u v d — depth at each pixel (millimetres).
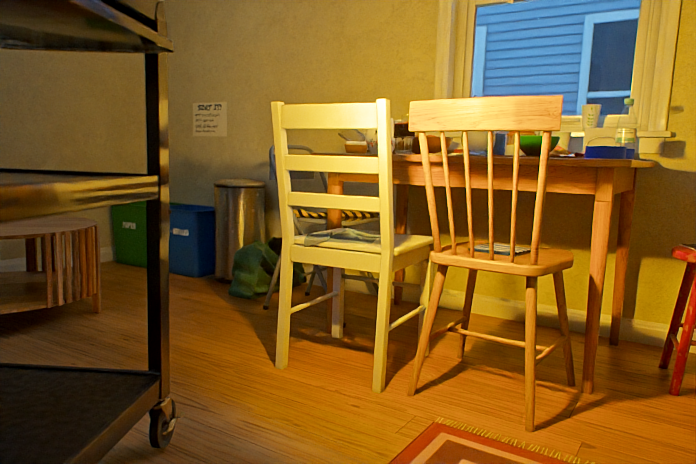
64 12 908
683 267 2271
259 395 1726
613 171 1708
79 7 872
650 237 2322
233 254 3174
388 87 2893
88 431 1085
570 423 1609
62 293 2298
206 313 2599
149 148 1309
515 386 1860
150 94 1292
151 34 1100
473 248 1646
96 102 3611
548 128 1413
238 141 3481
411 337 2337
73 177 1182
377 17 2889
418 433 1518
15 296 2358
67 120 3463
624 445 1496
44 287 2524
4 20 986
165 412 1365
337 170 1751
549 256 1724
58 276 2276
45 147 3367
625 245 2261
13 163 3225
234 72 3443
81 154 3559
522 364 2066
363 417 1600
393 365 2012
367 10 2916
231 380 1835
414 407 1676
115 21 960
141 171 3942
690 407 1751
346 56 3009
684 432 1584
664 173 2274
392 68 2871
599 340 2384
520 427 1573
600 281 1761
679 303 2007
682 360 1827
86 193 968
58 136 3426
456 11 2727
